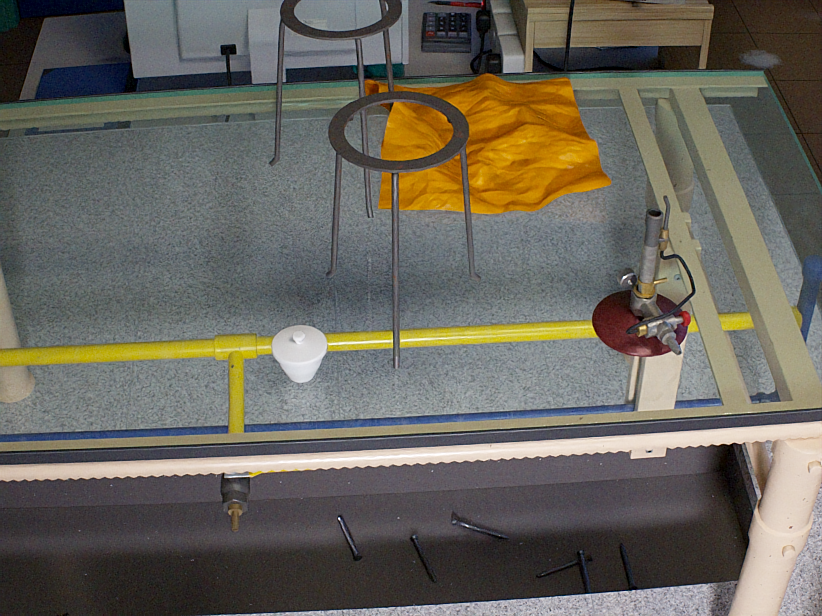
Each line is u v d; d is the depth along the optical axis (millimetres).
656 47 2863
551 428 1216
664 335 1257
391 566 1820
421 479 1900
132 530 1866
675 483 1924
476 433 1213
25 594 1778
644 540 1847
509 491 1918
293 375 1249
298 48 2563
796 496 1287
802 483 1274
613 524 1870
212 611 1763
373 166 1159
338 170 1272
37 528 1865
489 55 2512
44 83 2752
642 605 1644
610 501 1901
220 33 2527
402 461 1226
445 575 1808
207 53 2554
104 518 1881
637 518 1877
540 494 1913
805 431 1239
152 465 1213
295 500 1908
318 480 1888
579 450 1231
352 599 1779
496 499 1907
